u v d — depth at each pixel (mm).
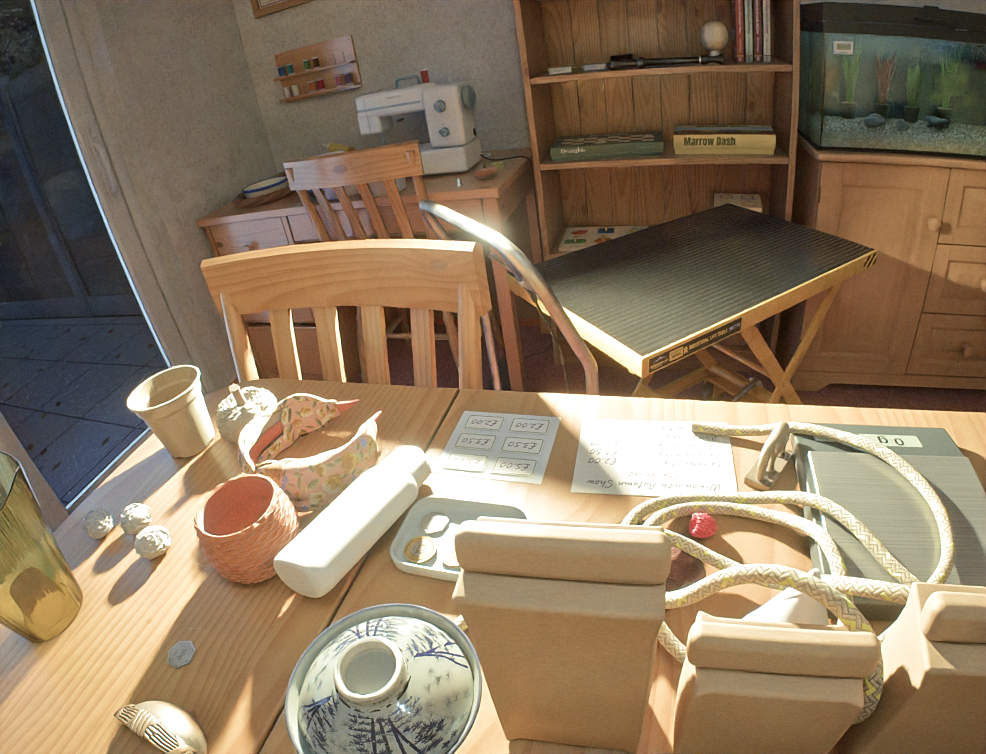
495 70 1803
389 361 2252
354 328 2180
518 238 2096
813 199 1411
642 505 434
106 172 1570
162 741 294
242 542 415
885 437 446
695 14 1494
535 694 262
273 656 383
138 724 299
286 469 491
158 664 381
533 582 226
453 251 641
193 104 1789
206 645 395
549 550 218
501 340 2179
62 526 536
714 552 386
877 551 329
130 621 420
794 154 1395
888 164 1244
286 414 598
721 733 242
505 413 603
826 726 218
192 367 627
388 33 1822
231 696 355
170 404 569
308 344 2032
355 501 453
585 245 1800
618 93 1704
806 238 1162
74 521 541
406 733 260
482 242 2150
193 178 1837
